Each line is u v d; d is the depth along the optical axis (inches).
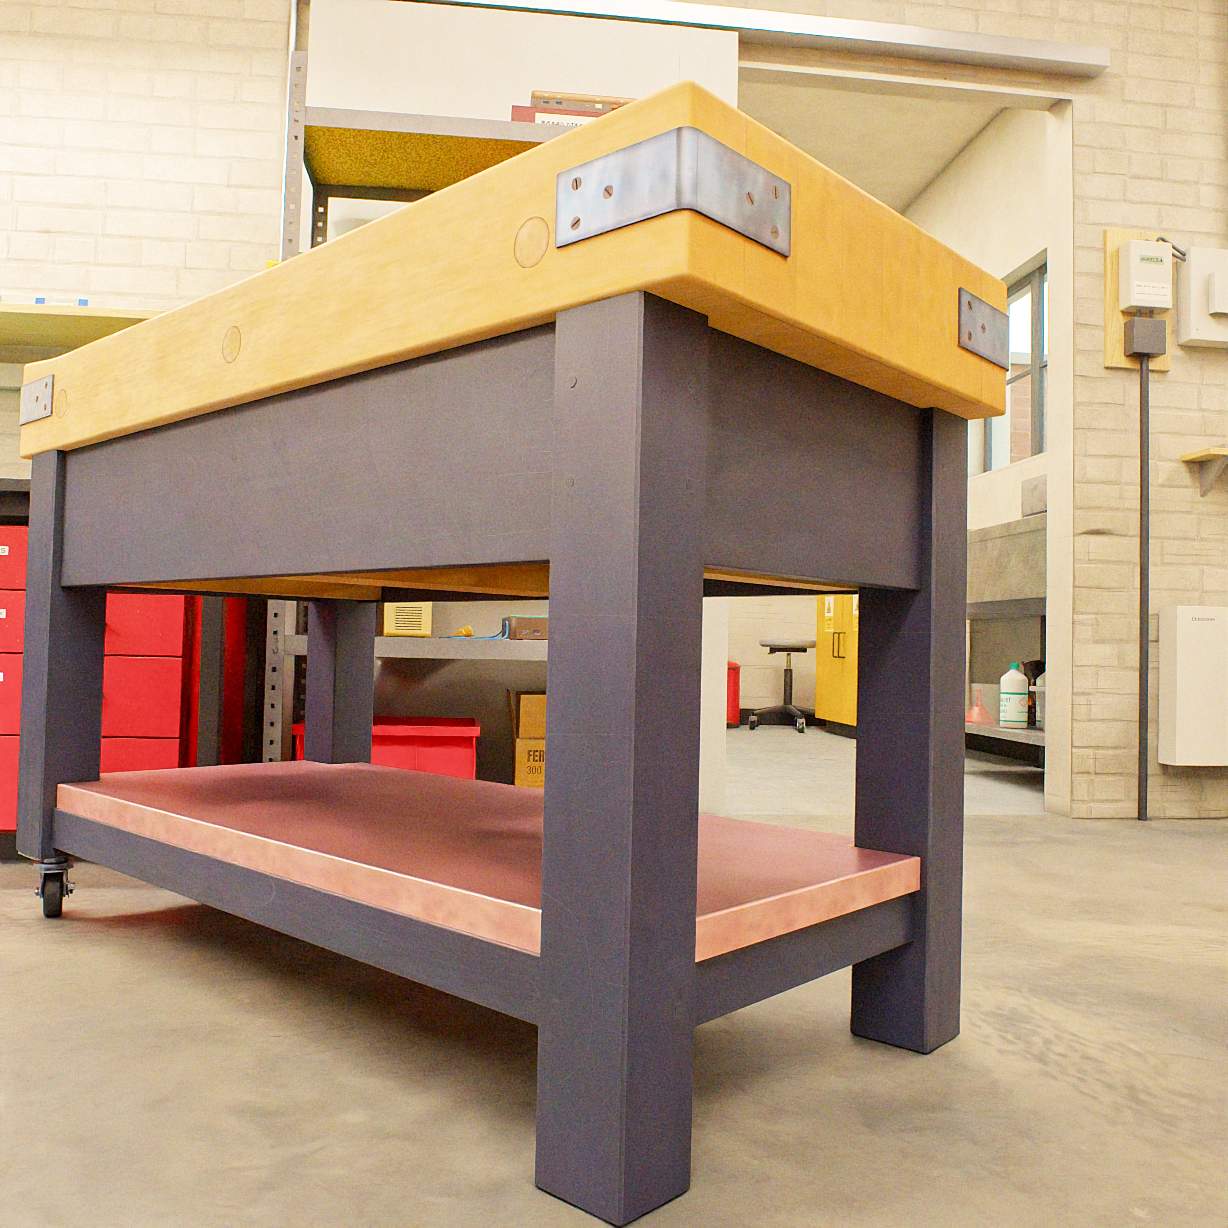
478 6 112.11
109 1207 33.11
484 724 109.26
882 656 49.99
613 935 33.40
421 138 96.66
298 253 91.10
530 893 39.36
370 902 43.29
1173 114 123.95
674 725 34.80
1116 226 122.59
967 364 46.97
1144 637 119.07
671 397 34.83
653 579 34.09
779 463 40.51
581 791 34.56
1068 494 121.98
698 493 35.83
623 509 33.89
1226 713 117.86
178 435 55.56
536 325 37.86
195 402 52.82
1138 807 118.78
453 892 39.91
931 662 48.39
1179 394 122.79
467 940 38.98
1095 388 121.53
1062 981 59.04
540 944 35.50
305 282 46.58
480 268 38.79
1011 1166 37.32
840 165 223.73
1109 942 67.33
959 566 50.41
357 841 48.74
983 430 211.41
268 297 48.61
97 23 109.52
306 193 108.92
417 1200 34.23
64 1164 35.73
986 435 210.14
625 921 33.13
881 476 46.27
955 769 49.94
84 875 79.46
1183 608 117.65
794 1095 43.18
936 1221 33.57
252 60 111.39
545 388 37.40
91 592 66.56
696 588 35.70
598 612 34.41
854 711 217.64
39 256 108.11
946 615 49.36
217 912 69.92
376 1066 45.15
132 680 83.40
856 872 44.41
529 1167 36.65
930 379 44.37
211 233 110.29
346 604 80.27
